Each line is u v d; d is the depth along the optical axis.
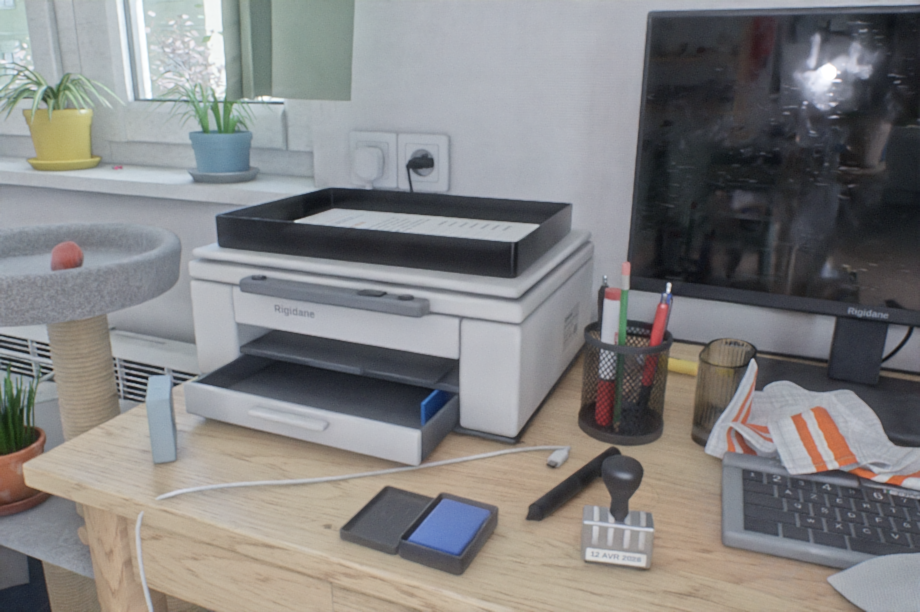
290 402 0.713
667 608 0.458
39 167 1.284
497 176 1.000
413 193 0.918
